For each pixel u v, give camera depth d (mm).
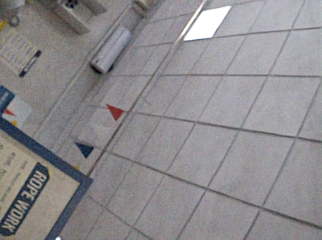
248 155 2776
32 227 1466
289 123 2674
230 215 2538
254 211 2415
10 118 5042
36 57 5183
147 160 3665
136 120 4311
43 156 1470
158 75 4643
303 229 2070
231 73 3578
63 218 1542
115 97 5123
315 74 2771
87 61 5638
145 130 4037
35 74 5205
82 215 3872
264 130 2816
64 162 1526
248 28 3855
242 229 2390
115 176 3891
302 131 2538
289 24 3392
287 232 2137
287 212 2228
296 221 2148
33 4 5059
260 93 3118
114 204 3591
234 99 3304
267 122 2844
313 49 2952
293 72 2967
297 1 3523
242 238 2344
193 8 5177
